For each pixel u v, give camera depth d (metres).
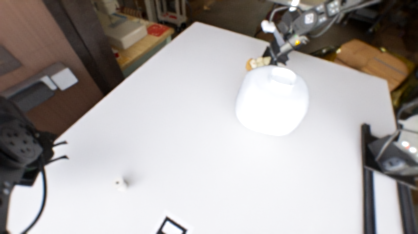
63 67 0.512
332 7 0.448
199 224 0.398
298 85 0.444
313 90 0.670
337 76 0.727
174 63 0.743
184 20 2.504
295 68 0.748
